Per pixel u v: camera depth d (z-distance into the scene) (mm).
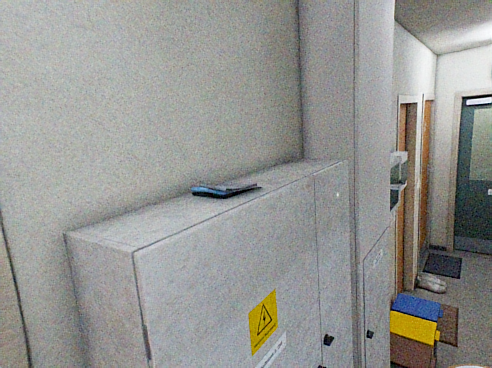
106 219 554
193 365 487
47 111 475
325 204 888
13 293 444
